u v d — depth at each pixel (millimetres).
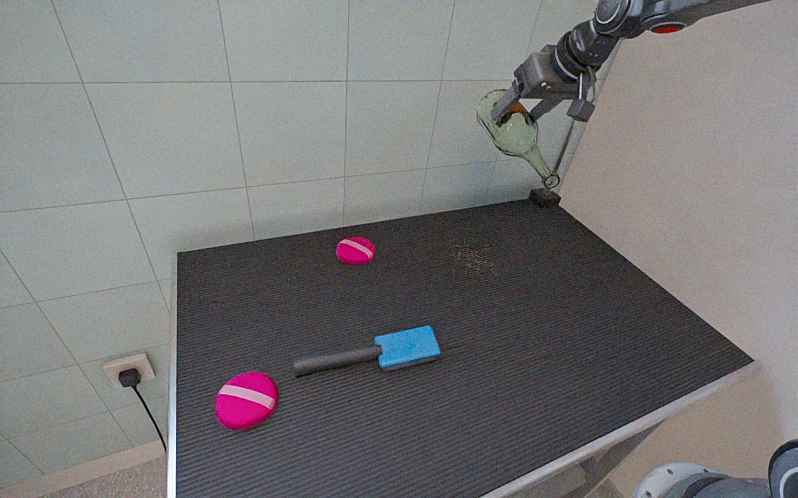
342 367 594
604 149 1013
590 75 540
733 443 845
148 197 703
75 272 732
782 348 738
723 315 821
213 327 624
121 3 532
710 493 340
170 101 626
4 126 562
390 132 821
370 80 736
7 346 767
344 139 788
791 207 692
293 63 665
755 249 751
